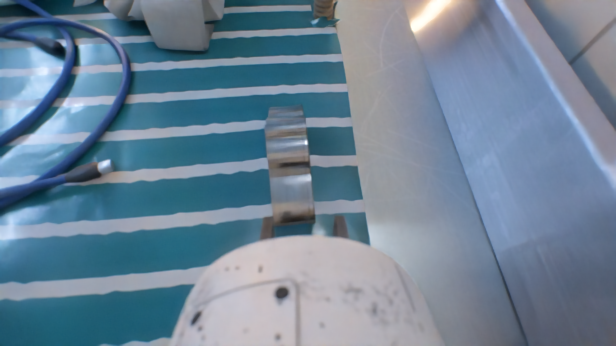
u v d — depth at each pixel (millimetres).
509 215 170
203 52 272
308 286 69
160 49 273
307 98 246
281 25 291
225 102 243
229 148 221
